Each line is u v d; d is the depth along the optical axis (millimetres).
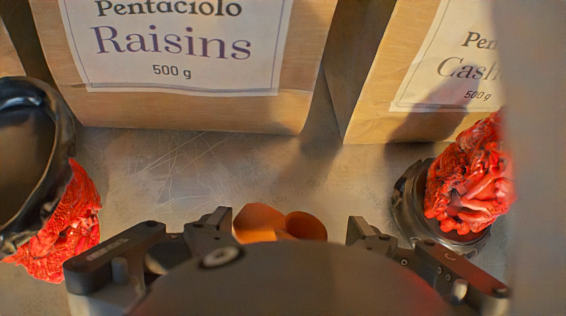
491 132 152
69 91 193
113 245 110
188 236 132
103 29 157
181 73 187
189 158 225
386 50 175
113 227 193
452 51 174
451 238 198
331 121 255
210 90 199
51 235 110
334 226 213
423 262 136
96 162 213
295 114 224
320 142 244
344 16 225
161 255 135
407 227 205
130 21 155
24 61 160
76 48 164
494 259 212
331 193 225
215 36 164
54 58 168
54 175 91
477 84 200
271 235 180
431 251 131
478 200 167
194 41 168
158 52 175
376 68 186
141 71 185
